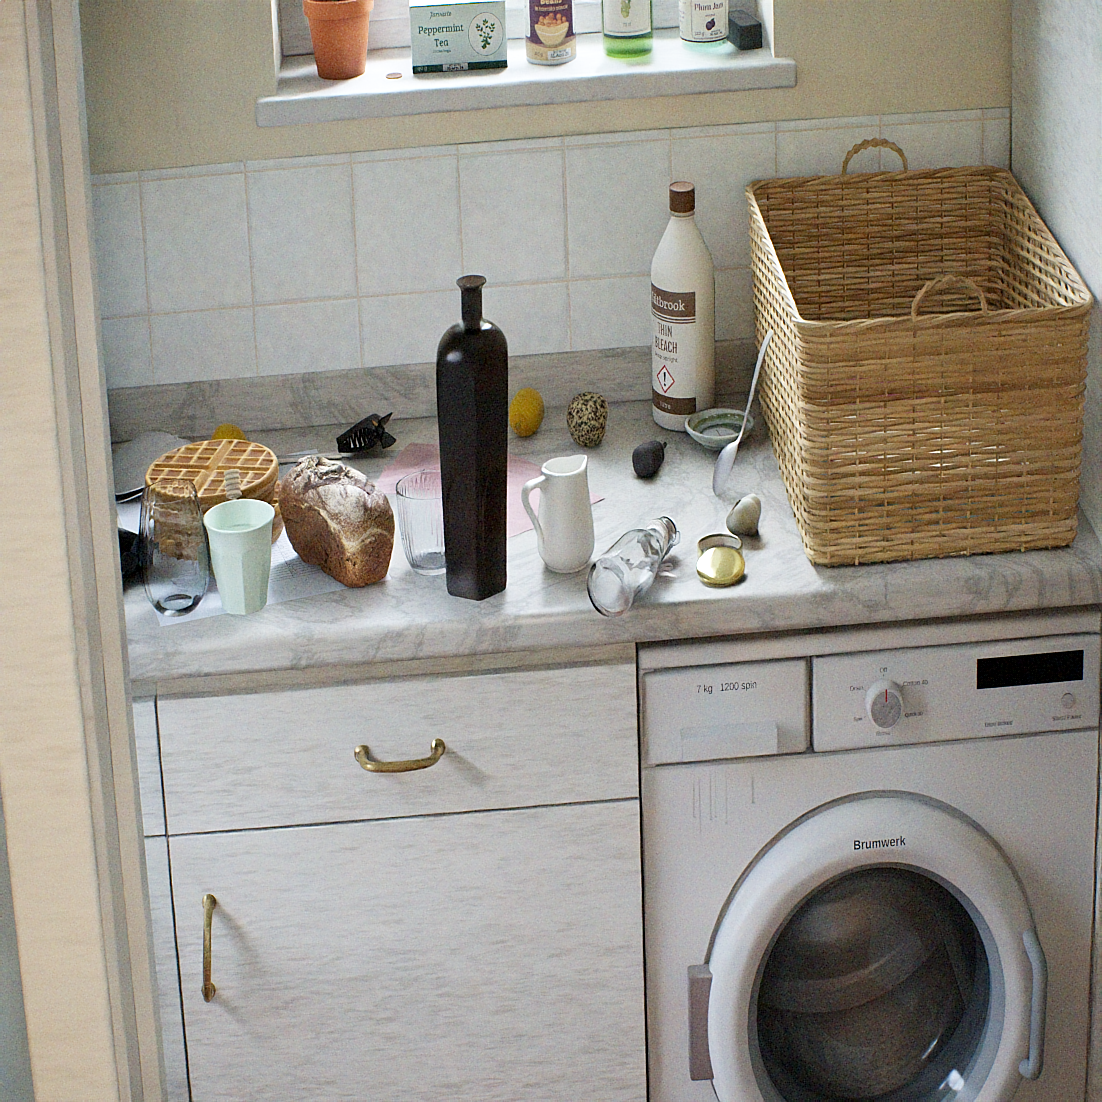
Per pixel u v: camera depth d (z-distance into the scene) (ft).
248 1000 11.096
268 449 11.445
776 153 12.212
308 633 10.588
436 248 12.248
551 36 12.161
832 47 12.115
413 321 12.337
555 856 10.990
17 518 4.759
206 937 10.858
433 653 10.627
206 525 10.649
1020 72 11.946
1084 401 10.698
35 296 4.649
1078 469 10.764
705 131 12.166
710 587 10.725
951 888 11.073
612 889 11.045
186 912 10.970
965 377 10.587
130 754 5.119
